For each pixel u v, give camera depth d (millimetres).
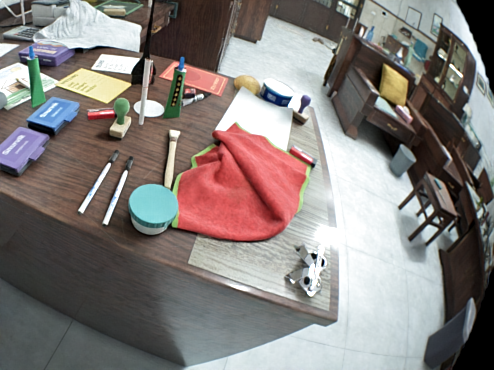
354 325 862
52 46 697
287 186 399
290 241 345
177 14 1402
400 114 1572
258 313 327
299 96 2265
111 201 384
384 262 1070
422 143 1442
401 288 939
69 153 447
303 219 371
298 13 4695
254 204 378
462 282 624
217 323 407
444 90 1713
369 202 1380
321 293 288
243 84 606
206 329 448
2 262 765
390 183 1524
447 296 750
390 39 3346
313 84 2545
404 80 1540
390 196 1427
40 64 680
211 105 572
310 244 340
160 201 340
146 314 514
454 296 673
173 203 339
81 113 525
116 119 482
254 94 614
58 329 910
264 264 321
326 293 287
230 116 544
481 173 917
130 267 379
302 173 420
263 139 482
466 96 1212
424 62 2311
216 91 614
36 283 747
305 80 2584
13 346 848
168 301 415
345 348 796
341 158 1667
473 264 532
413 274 981
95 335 904
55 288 680
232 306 340
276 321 324
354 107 1811
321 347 823
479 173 1031
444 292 812
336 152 1711
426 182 1059
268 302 290
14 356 823
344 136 1881
